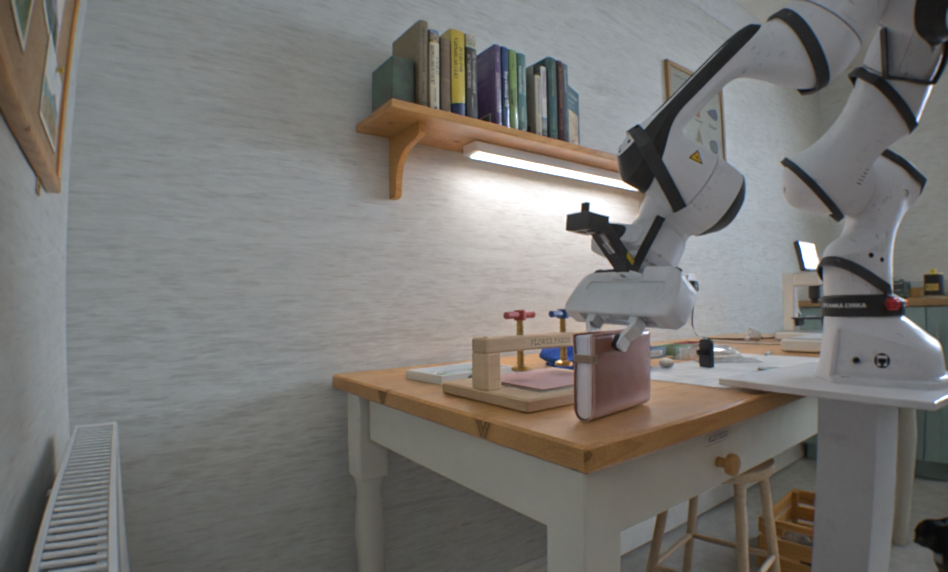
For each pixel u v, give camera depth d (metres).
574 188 1.716
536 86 1.375
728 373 1.061
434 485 1.353
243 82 1.086
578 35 1.755
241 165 1.082
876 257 0.778
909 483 1.664
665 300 0.651
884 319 0.760
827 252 0.838
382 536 1.143
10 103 0.335
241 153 1.083
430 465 0.915
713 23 2.357
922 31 0.578
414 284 1.334
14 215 0.432
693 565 1.695
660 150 0.651
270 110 1.122
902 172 0.786
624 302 0.704
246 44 1.089
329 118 1.206
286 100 1.144
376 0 1.286
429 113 1.144
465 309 1.431
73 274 0.887
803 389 0.754
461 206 1.432
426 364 1.349
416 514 1.317
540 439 0.612
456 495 1.395
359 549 1.127
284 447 1.121
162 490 0.966
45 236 0.630
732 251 2.363
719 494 2.221
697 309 2.160
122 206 0.941
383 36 1.297
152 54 0.972
